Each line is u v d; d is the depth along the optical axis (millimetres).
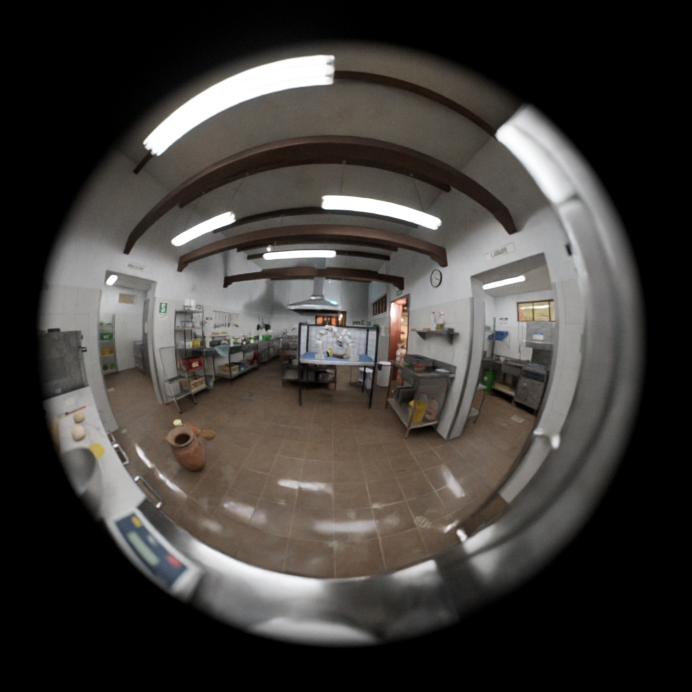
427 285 2238
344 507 696
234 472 814
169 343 1483
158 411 980
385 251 3761
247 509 489
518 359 2008
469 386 1359
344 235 1540
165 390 1227
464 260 1276
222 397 2191
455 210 1115
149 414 794
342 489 896
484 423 1506
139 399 861
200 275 2070
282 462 1148
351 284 7059
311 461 1238
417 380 1568
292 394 2932
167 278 1219
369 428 1927
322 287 4591
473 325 1294
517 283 1553
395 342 4103
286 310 7012
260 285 5324
